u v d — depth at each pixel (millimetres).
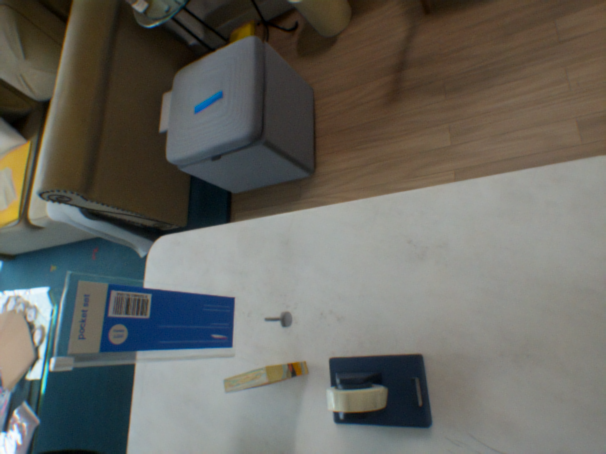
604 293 363
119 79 1570
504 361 394
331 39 1596
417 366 420
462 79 1258
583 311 369
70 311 2150
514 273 407
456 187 460
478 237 434
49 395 2077
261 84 1211
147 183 1619
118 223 1755
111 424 1763
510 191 427
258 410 533
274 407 521
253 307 577
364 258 501
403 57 1395
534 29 1173
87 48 1442
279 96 1296
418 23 1394
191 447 579
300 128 1392
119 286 360
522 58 1172
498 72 1201
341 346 490
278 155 1271
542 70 1134
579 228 386
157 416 630
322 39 1622
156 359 661
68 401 1974
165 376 641
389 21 1463
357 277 500
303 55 1659
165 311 396
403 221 485
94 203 1436
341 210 535
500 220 426
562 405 361
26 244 2302
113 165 1494
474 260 431
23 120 2053
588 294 370
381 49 1453
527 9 1197
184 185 1795
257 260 594
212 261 643
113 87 1540
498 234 424
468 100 1232
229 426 552
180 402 611
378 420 429
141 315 374
